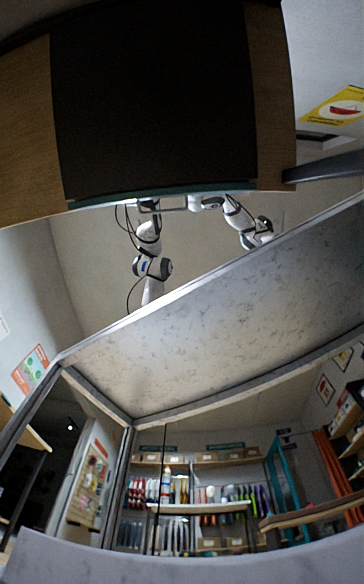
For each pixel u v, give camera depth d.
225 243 2.704
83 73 0.278
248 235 1.069
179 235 2.668
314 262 0.485
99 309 3.161
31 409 0.437
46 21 0.255
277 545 0.701
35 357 2.144
